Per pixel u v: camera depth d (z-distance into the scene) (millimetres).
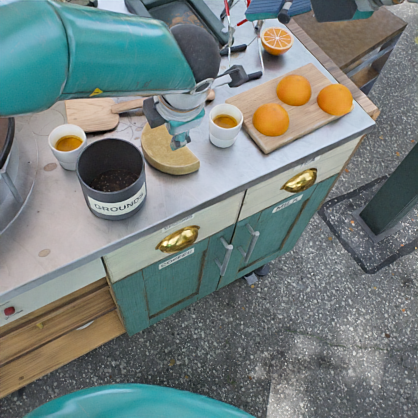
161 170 778
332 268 1728
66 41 284
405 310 1663
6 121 694
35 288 717
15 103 266
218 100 886
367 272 1730
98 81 326
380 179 1970
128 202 689
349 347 1574
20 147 782
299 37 1007
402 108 2211
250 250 1053
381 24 1829
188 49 426
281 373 1510
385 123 2149
